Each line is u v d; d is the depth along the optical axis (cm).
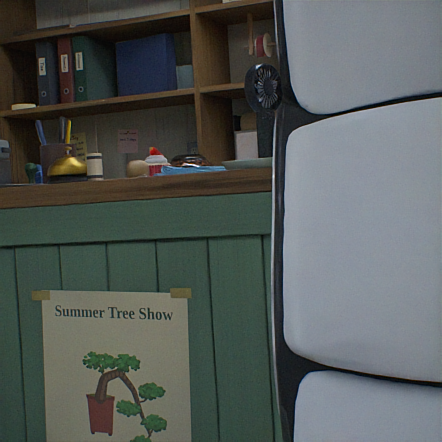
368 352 69.1
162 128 384.9
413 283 69.9
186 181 155.8
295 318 69.5
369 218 71.0
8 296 173.6
